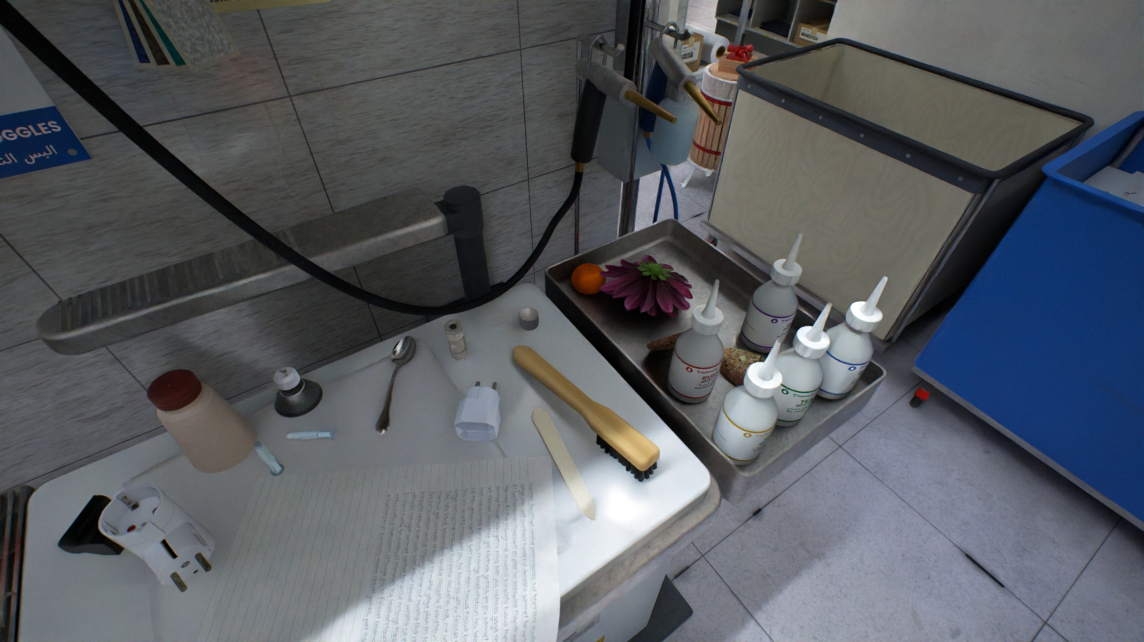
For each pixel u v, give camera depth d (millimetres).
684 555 1398
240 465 533
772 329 678
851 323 591
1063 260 1245
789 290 654
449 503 507
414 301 867
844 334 606
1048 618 1303
